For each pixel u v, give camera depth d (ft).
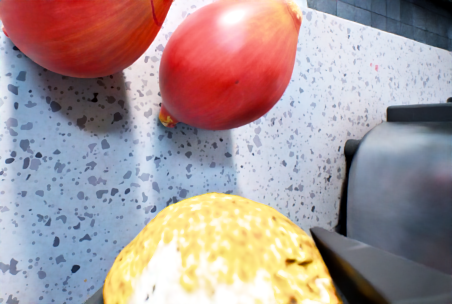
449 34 7.370
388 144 0.641
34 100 0.446
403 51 0.909
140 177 0.515
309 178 0.701
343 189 0.755
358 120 0.795
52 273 0.446
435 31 7.058
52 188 0.451
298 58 0.702
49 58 0.310
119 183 0.498
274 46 0.343
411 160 0.580
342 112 0.766
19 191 0.432
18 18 0.281
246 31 0.339
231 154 0.603
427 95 0.962
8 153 0.428
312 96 0.718
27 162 0.438
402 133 0.640
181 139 0.554
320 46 0.739
